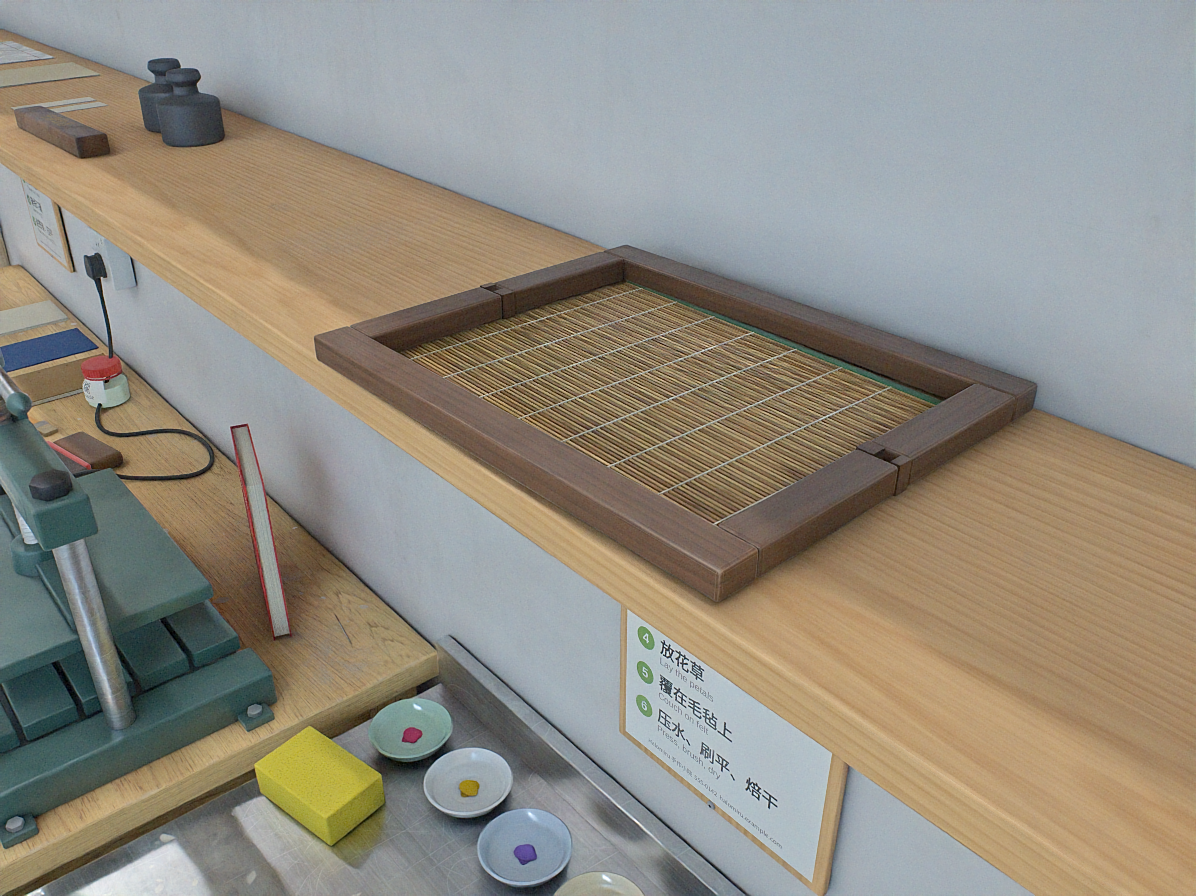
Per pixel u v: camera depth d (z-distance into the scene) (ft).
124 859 3.180
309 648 3.958
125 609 3.428
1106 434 1.639
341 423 4.006
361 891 3.087
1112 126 1.481
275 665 3.873
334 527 4.426
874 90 1.763
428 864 3.173
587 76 2.306
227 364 4.834
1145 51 1.414
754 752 2.561
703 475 1.500
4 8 5.961
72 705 3.374
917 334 1.855
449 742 3.622
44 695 3.412
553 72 2.390
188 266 2.320
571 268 2.120
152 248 2.441
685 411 1.675
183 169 3.083
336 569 4.406
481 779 3.444
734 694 2.549
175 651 3.611
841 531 1.386
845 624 1.216
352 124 3.195
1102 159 1.507
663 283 2.114
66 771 3.239
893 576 1.298
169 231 2.548
